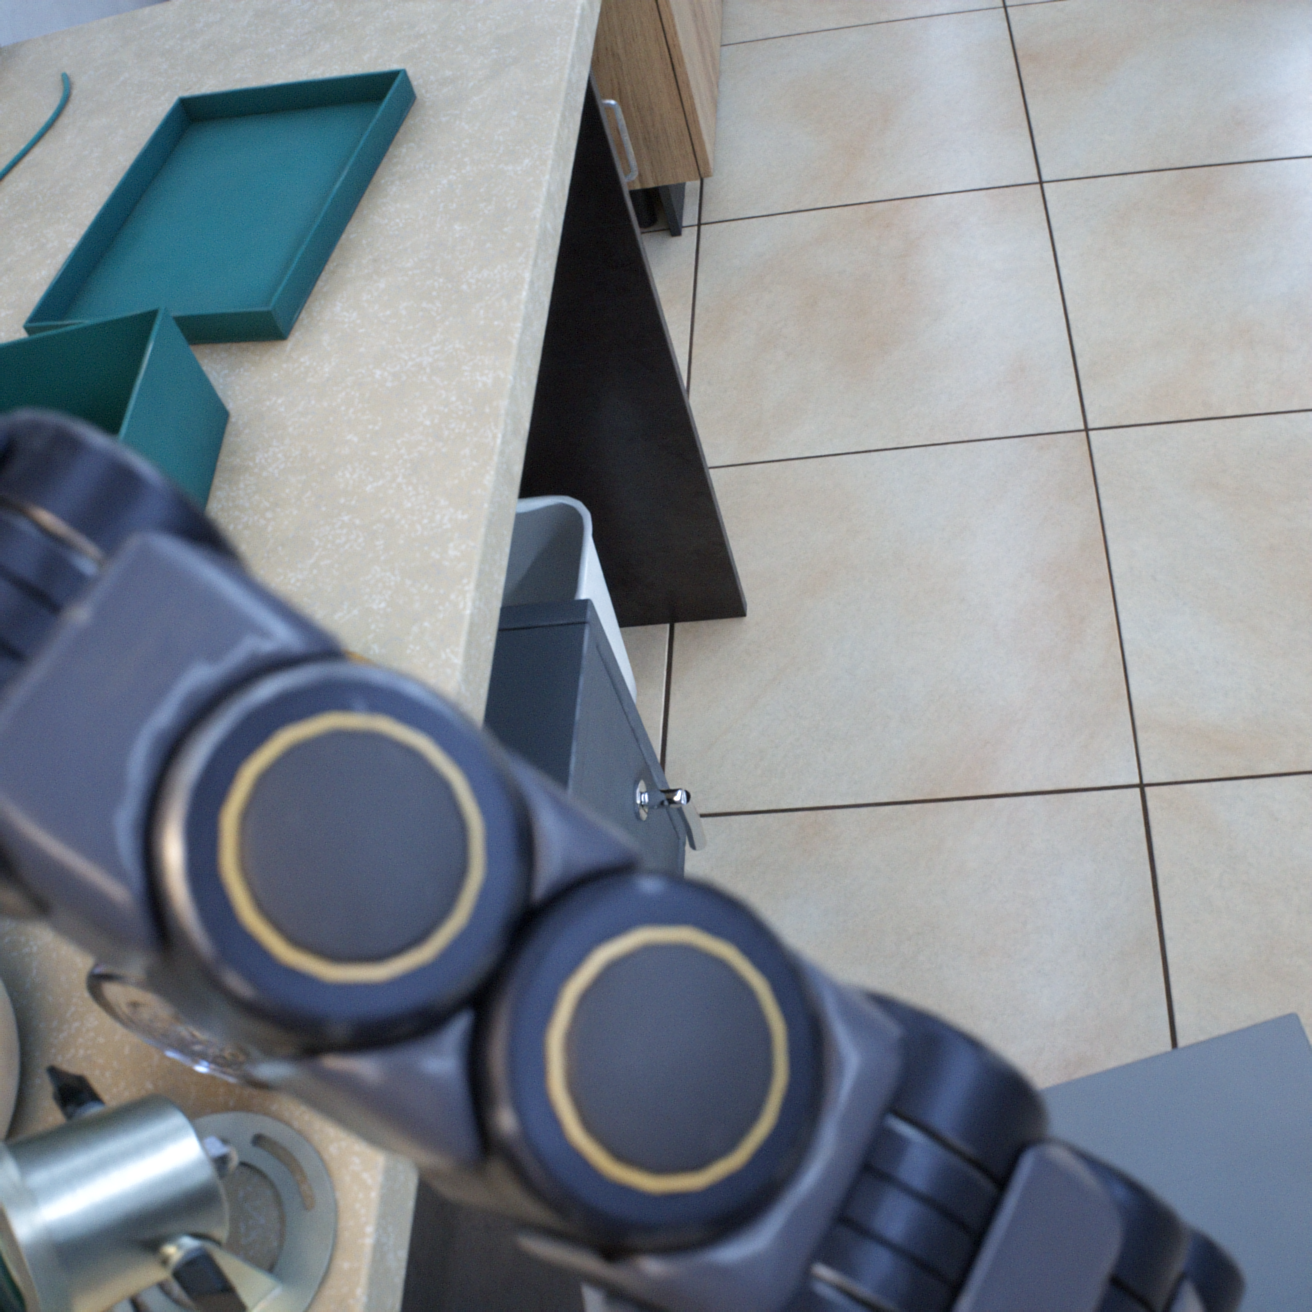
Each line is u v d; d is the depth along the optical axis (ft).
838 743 5.519
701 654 5.904
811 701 5.656
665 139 7.039
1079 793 5.173
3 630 0.648
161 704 0.666
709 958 0.724
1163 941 4.783
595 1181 0.679
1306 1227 1.879
